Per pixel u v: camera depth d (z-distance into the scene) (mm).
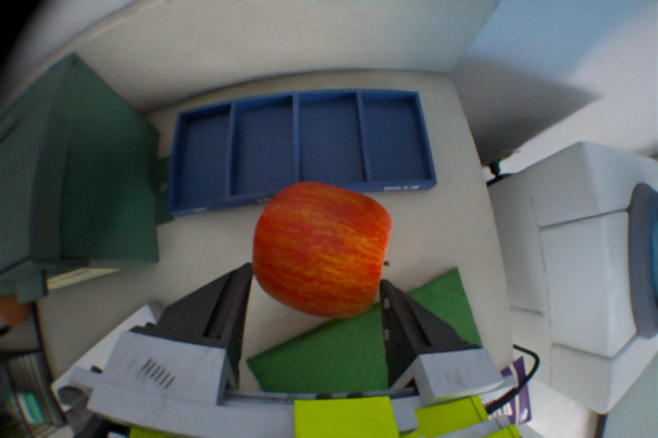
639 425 1035
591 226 188
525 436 802
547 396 1301
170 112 144
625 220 185
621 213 186
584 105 297
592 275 194
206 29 93
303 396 78
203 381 55
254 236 103
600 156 180
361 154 173
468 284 194
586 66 196
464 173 199
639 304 175
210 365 60
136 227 115
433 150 194
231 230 155
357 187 162
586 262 200
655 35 101
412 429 66
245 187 156
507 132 414
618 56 160
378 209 116
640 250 173
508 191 301
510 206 304
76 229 63
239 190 154
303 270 97
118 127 90
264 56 139
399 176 182
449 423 80
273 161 161
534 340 291
